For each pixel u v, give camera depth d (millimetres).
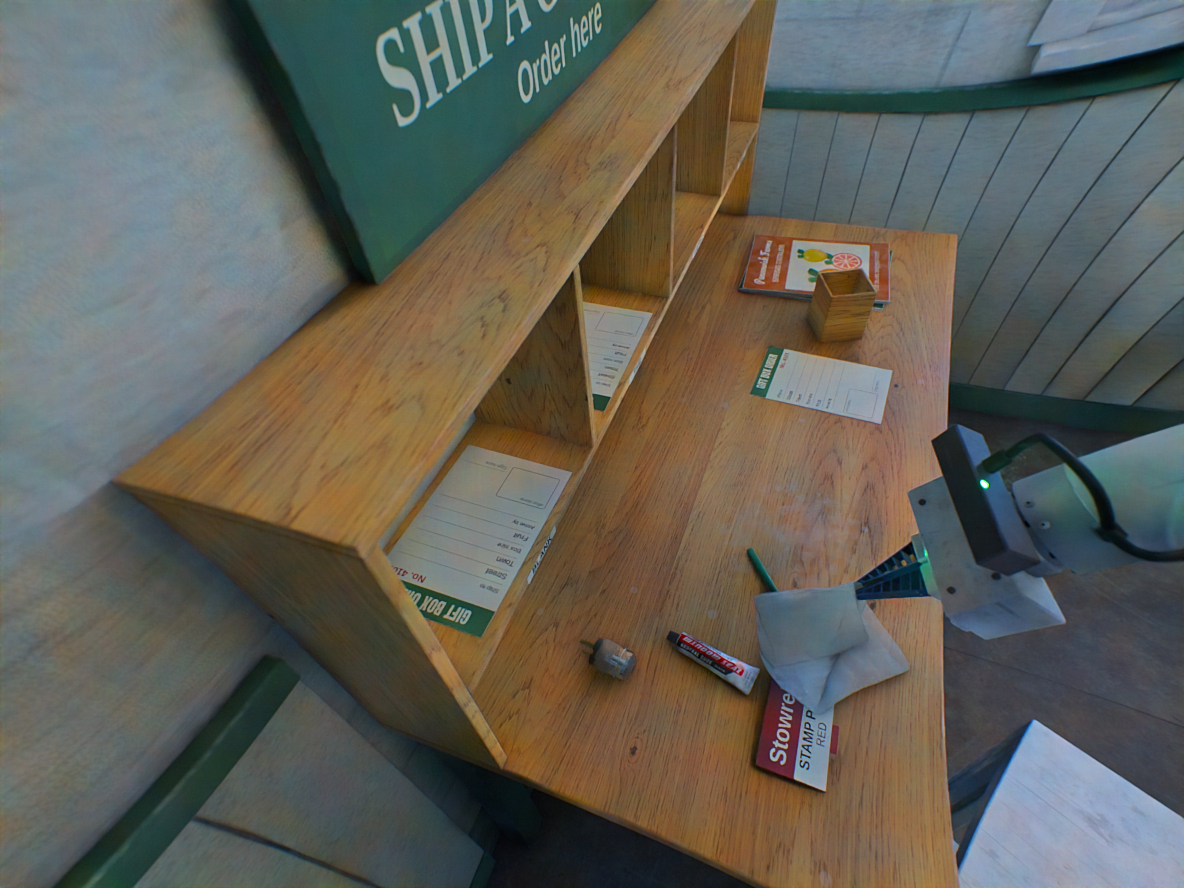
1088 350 1812
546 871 1280
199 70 404
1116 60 1426
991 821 776
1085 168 1529
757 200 1793
